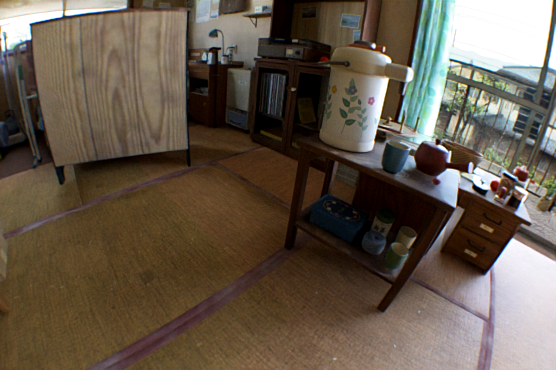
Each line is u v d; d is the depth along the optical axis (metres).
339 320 0.663
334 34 1.515
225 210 1.127
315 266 0.867
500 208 0.695
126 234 0.894
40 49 0.764
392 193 0.856
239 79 1.977
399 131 1.106
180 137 1.378
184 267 0.797
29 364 0.344
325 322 0.657
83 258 0.735
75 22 0.797
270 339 0.598
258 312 0.676
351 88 0.594
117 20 0.899
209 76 2.024
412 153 1.040
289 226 0.880
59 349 0.424
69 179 1.202
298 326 0.642
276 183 1.406
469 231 0.831
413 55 1.248
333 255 0.924
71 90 0.952
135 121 1.207
